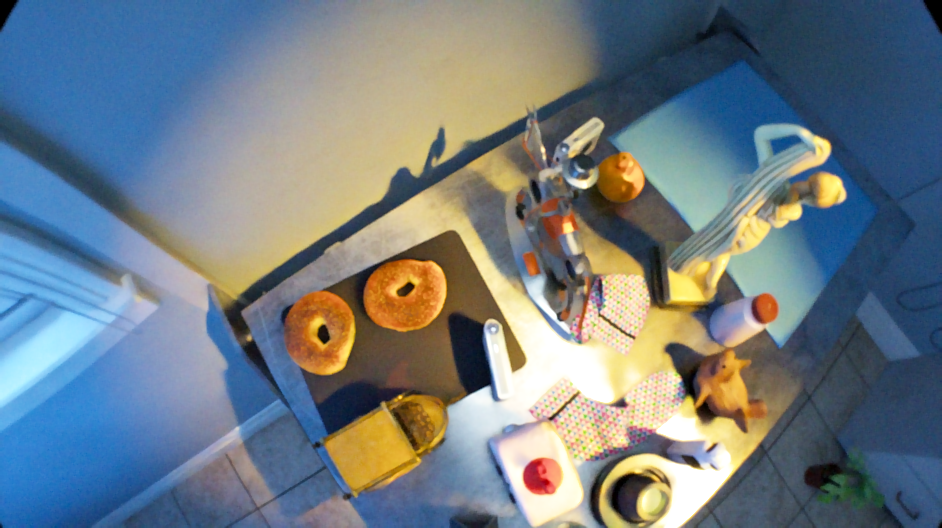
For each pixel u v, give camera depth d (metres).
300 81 0.416
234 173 0.459
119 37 0.244
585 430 0.527
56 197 0.284
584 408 0.535
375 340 0.561
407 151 0.653
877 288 1.333
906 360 1.319
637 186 0.583
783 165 0.311
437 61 0.521
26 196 0.264
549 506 0.381
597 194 0.635
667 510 0.421
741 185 0.389
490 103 0.676
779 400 0.535
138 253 0.413
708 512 1.254
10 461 0.541
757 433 0.521
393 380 0.545
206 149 0.402
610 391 0.545
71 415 0.563
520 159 0.652
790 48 1.170
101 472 0.809
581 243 0.477
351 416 0.530
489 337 0.503
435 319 0.570
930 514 0.994
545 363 0.557
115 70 0.261
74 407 0.554
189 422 0.940
